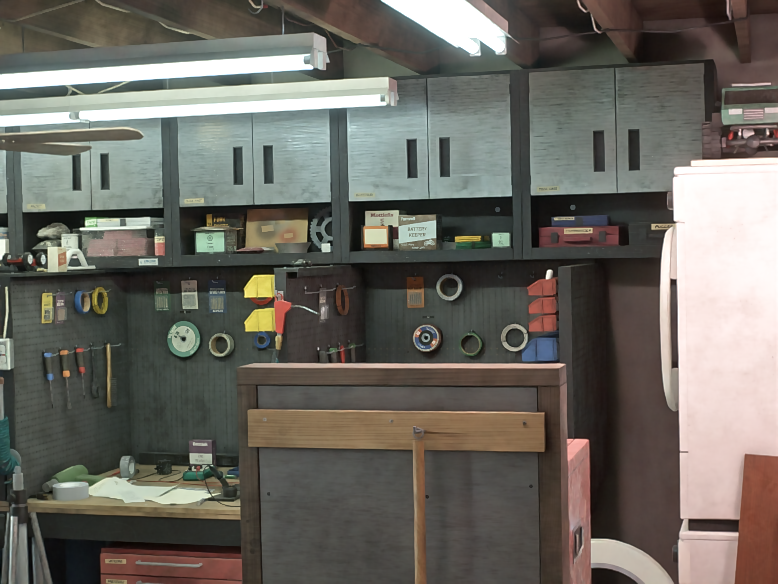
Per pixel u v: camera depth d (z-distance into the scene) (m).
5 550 4.951
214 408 5.836
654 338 5.348
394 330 5.610
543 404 2.790
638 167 5.037
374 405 2.890
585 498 3.295
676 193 3.737
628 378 5.381
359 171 5.304
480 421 2.808
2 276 5.019
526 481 2.808
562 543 2.793
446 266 5.542
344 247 5.331
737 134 4.211
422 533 2.786
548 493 2.793
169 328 5.879
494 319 5.496
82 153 5.620
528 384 2.797
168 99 4.941
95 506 4.960
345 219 5.326
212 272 5.817
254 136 5.415
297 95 4.792
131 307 5.924
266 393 2.954
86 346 5.567
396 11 4.903
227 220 5.713
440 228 5.323
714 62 5.003
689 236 3.732
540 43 5.428
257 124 5.410
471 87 5.174
